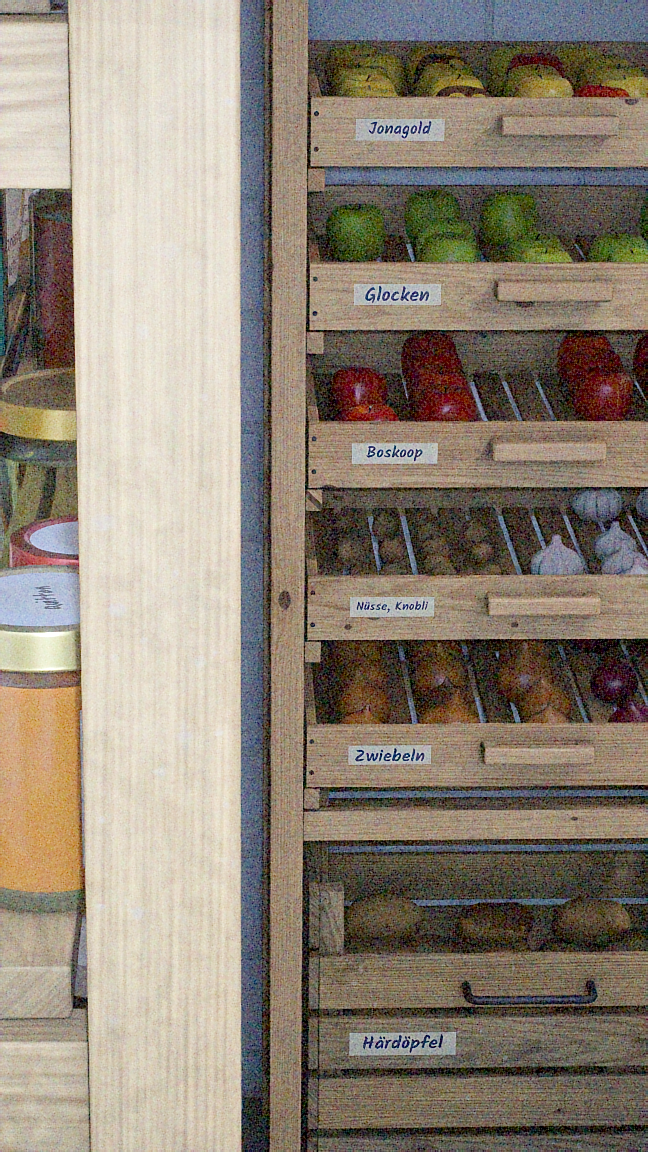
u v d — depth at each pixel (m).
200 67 0.728
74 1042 0.826
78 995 1.273
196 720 0.784
